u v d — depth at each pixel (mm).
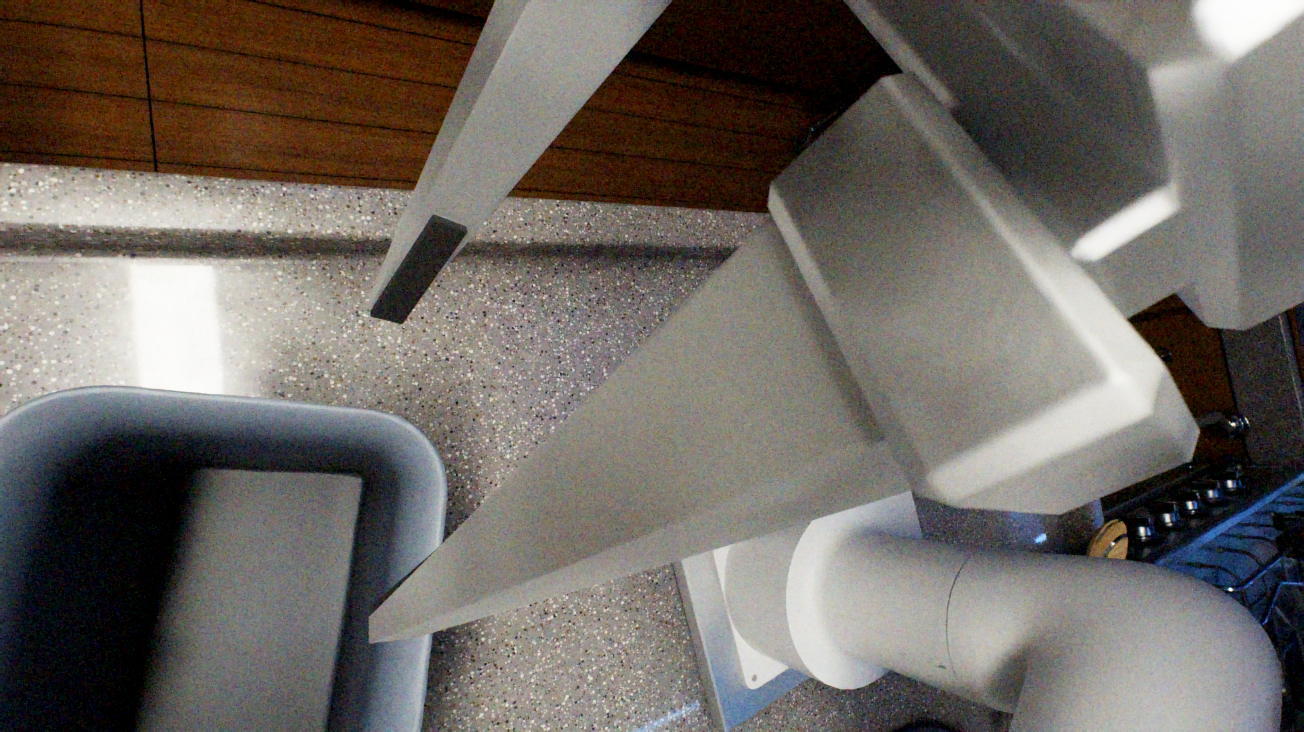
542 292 405
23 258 275
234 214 295
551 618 377
